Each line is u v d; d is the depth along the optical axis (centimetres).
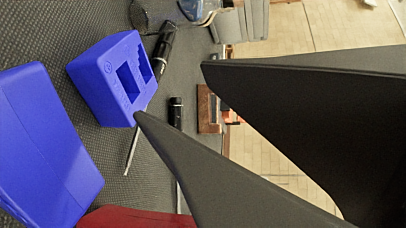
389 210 5.3
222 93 7.8
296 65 5.1
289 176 441.9
